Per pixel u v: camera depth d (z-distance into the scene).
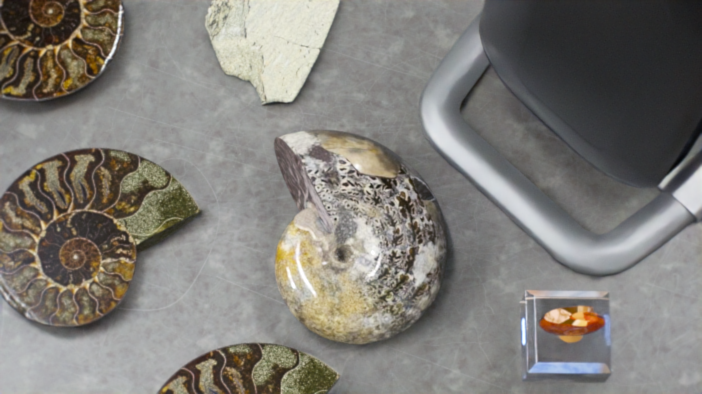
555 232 1.020
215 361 0.980
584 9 0.846
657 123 0.880
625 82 0.871
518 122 1.054
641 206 1.038
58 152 1.039
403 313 0.979
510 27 0.930
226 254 1.020
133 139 1.043
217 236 1.024
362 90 1.058
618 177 0.973
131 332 1.002
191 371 0.978
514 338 1.008
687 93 0.832
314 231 0.985
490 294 1.016
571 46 0.888
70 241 1.002
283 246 0.986
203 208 1.029
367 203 0.981
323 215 0.985
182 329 1.004
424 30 1.073
